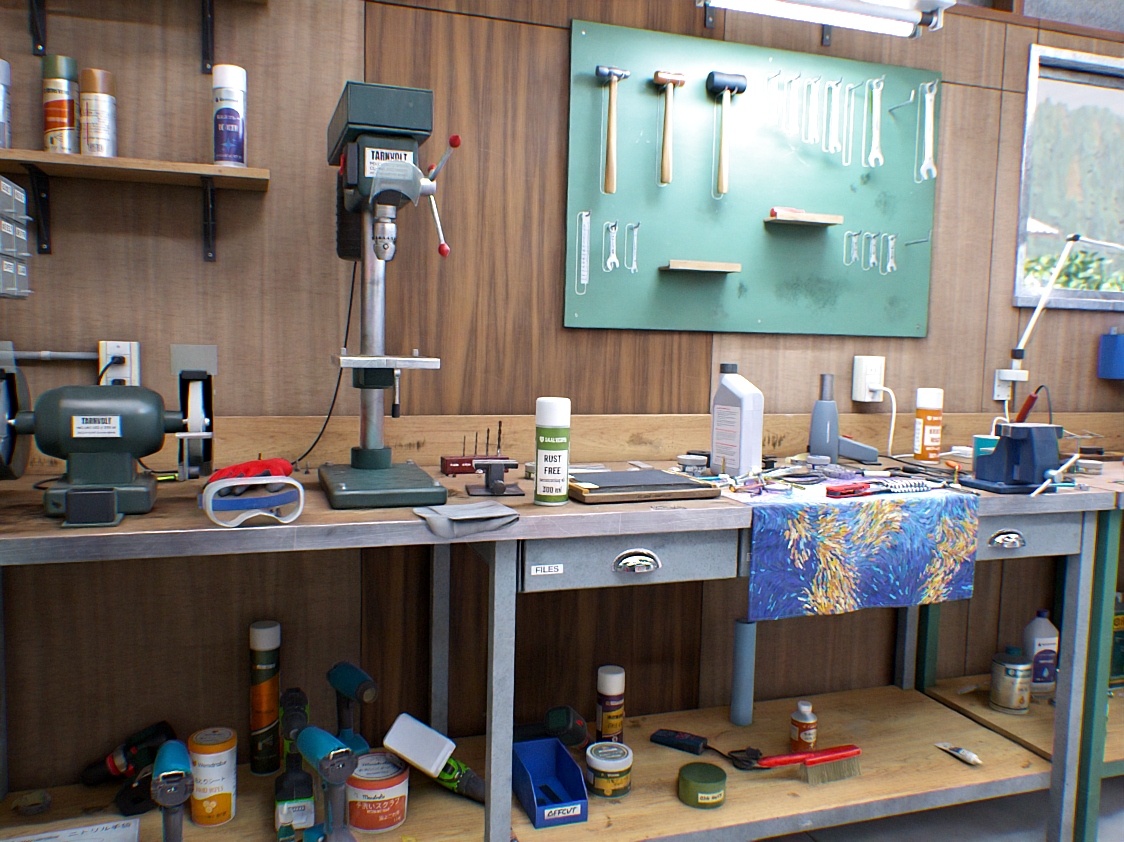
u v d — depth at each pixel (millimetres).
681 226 2360
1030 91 2692
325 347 2112
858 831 2266
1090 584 2113
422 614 2245
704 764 2042
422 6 2115
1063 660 2143
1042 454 1962
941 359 2685
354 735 2083
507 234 2229
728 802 1992
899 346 2632
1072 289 2894
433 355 2196
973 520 1937
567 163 2254
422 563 2233
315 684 2174
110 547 1400
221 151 1864
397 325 2162
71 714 2007
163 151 1966
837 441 2415
